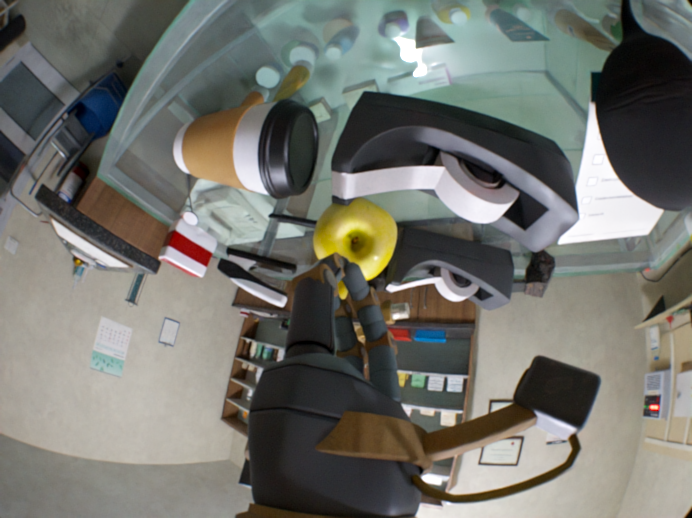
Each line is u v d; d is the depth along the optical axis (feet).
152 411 4.648
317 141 0.527
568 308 4.281
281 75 1.626
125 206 1.066
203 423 6.071
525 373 0.180
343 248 0.663
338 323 0.460
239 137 0.392
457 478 3.765
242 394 7.587
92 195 0.859
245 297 7.672
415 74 1.411
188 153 0.446
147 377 4.804
